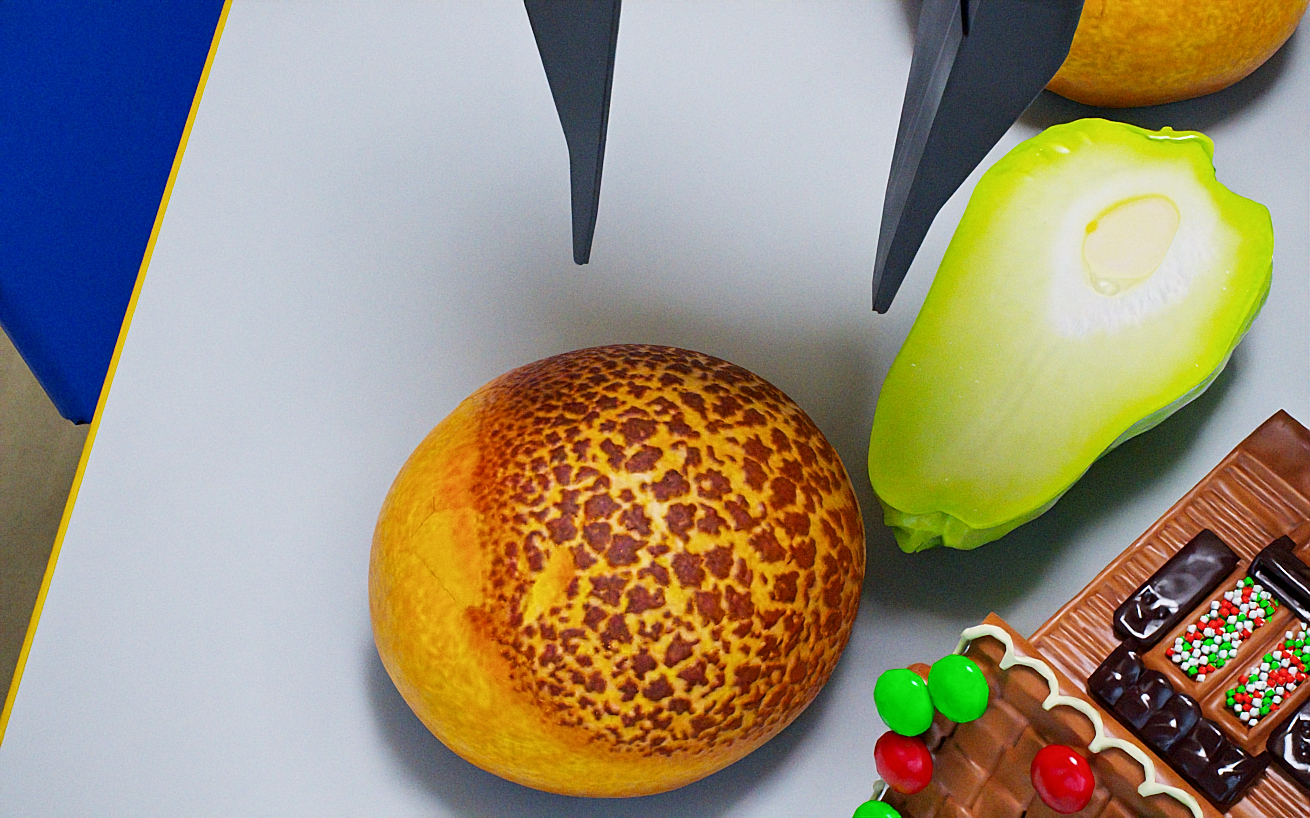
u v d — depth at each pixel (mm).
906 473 672
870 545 703
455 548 633
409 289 745
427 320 740
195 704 678
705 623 623
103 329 939
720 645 625
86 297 928
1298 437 569
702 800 664
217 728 675
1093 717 533
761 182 765
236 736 673
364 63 788
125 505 709
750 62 788
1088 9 740
